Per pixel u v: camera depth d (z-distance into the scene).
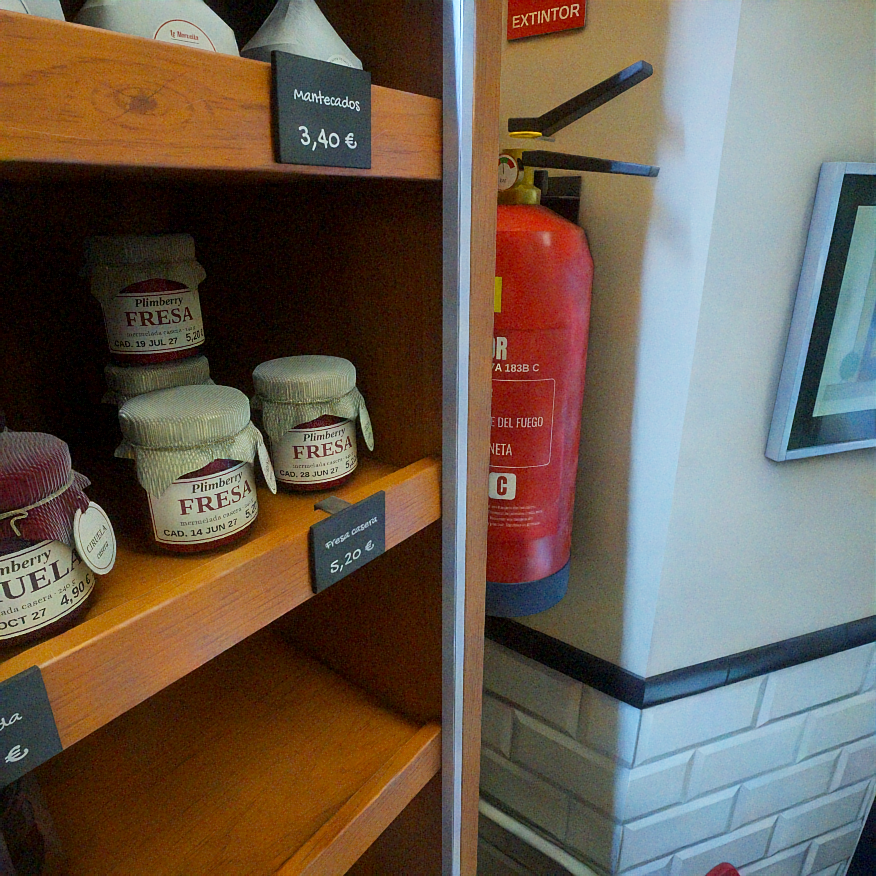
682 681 0.741
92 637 0.257
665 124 0.548
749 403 0.634
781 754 0.883
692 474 0.642
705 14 0.505
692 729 0.792
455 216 0.369
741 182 0.543
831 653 0.825
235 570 0.309
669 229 0.571
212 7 0.462
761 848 0.960
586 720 0.804
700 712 0.785
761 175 0.547
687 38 0.518
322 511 0.365
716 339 0.593
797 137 0.546
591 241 0.620
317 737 0.540
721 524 0.681
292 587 0.343
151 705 0.574
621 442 0.662
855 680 0.878
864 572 0.797
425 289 0.414
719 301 0.579
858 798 1.006
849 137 0.563
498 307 0.529
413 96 0.336
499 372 0.549
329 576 0.360
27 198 0.467
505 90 0.630
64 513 0.276
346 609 0.576
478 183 0.374
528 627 0.819
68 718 0.254
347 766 0.512
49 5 0.226
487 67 0.357
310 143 0.284
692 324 0.583
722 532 0.686
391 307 0.437
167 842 0.448
